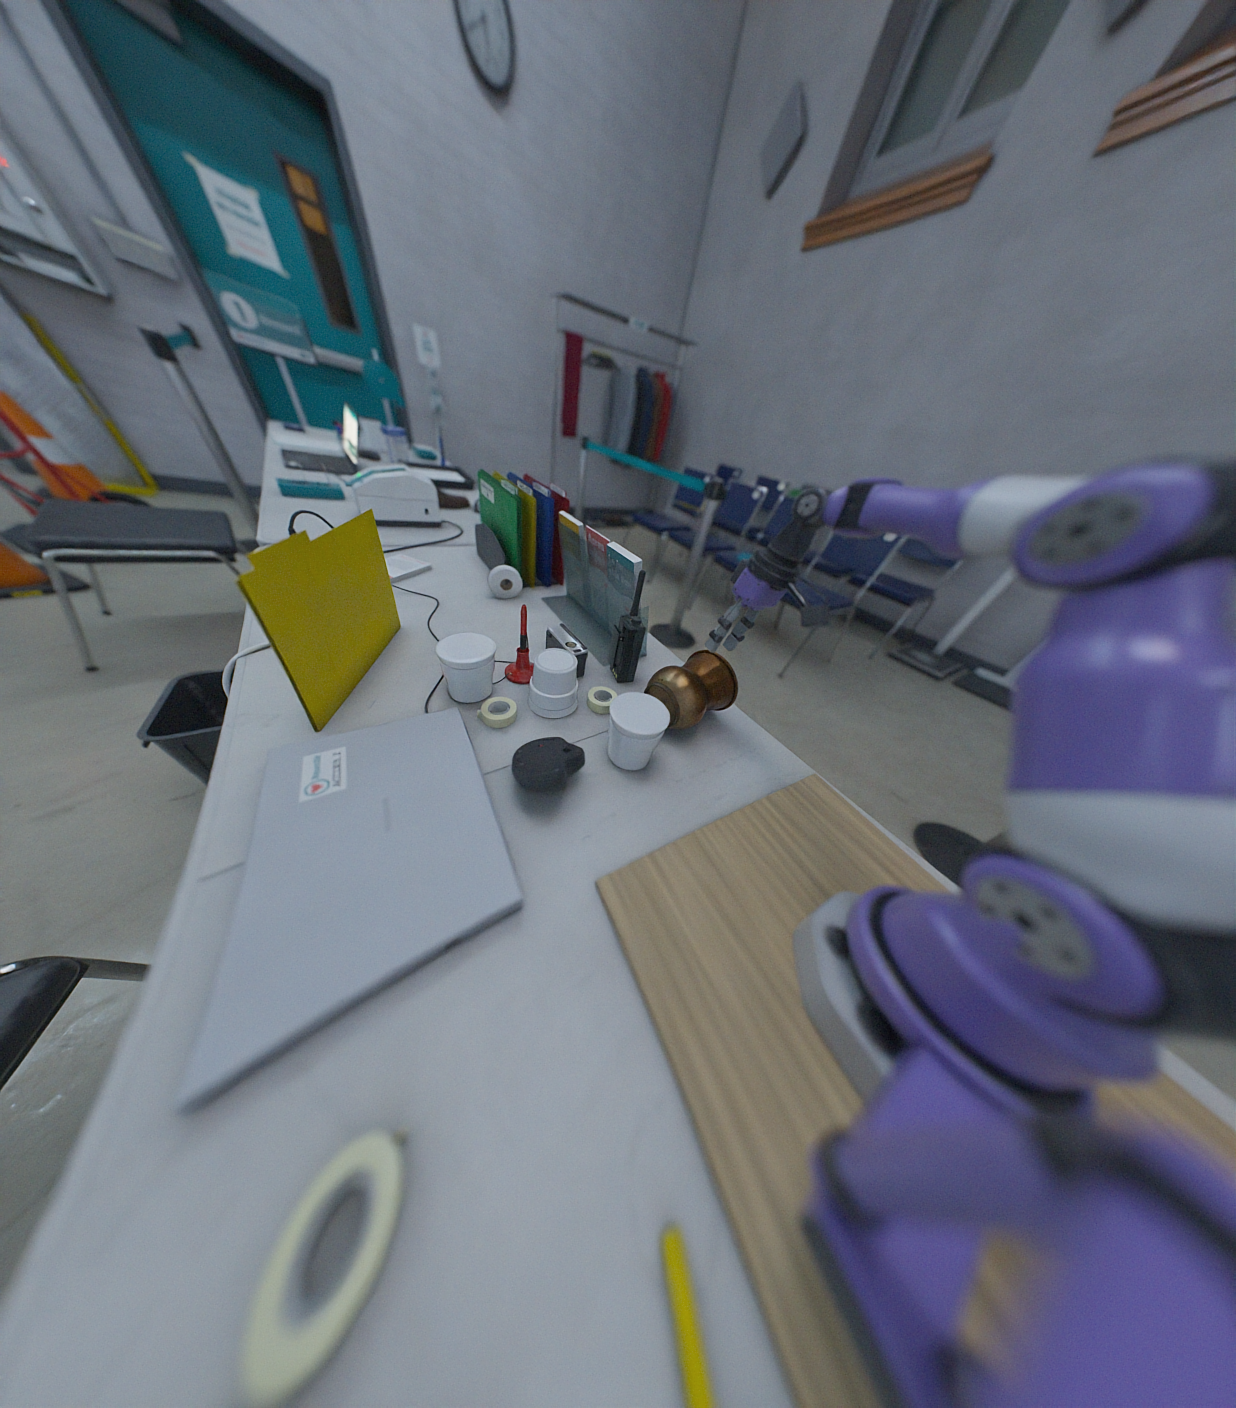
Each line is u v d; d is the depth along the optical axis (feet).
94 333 8.320
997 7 8.401
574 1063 1.007
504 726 1.890
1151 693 0.682
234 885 1.213
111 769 3.953
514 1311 0.800
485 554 3.468
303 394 10.275
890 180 9.528
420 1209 0.849
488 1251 0.829
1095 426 7.244
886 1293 0.689
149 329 6.319
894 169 9.500
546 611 2.988
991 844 4.325
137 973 2.123
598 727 2.003
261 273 9.188
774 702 6.657
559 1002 1.088
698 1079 1.000
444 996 1.065
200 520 5.274
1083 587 0.760
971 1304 0.893
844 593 10.765
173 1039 0.984
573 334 10.879
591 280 11.515
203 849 1.288
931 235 8.461
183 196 8.499
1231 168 6.457
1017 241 7.676
